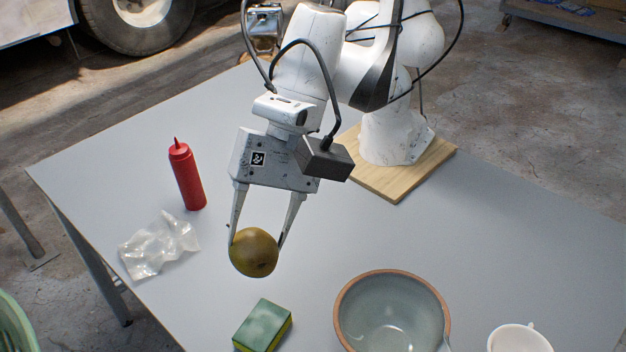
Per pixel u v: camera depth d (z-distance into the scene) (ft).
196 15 13.436
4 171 8.562
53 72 11.312
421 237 3.567
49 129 9.503
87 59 11.728
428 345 2.751
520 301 3.115
